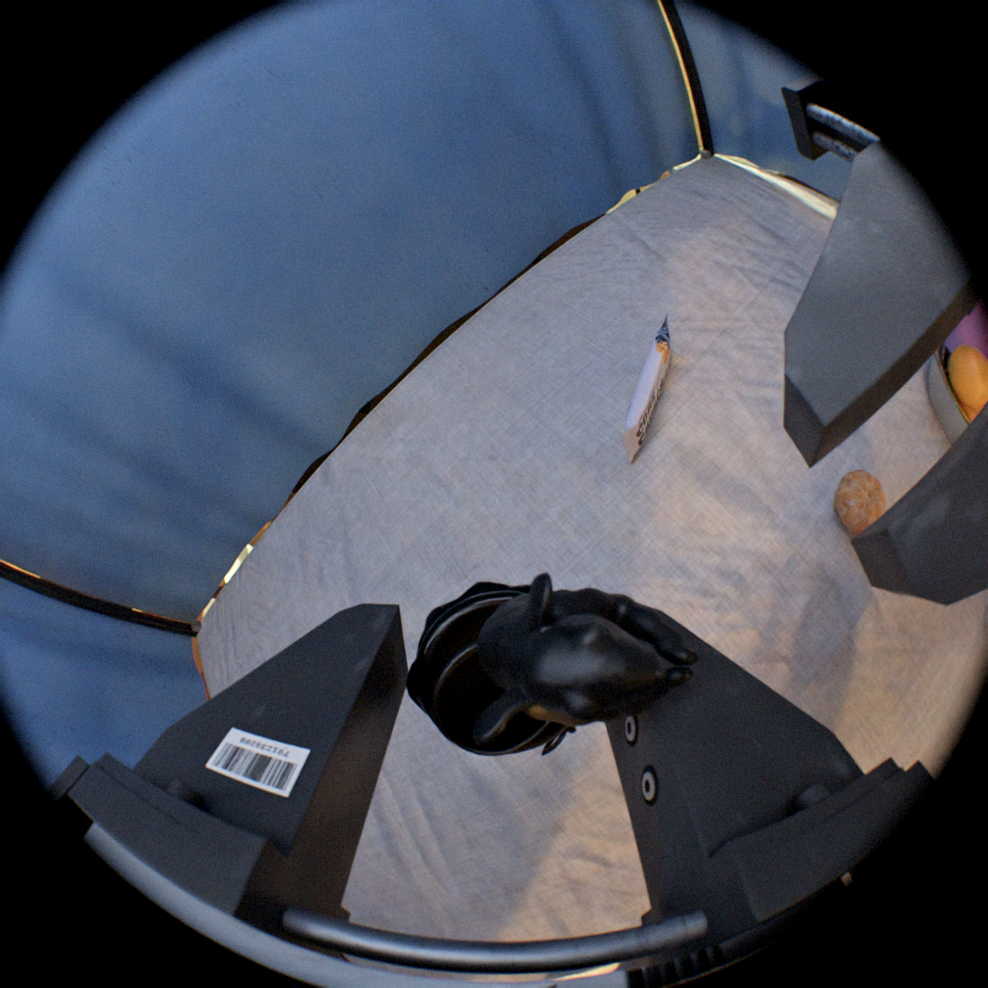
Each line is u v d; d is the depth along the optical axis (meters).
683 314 0.406
